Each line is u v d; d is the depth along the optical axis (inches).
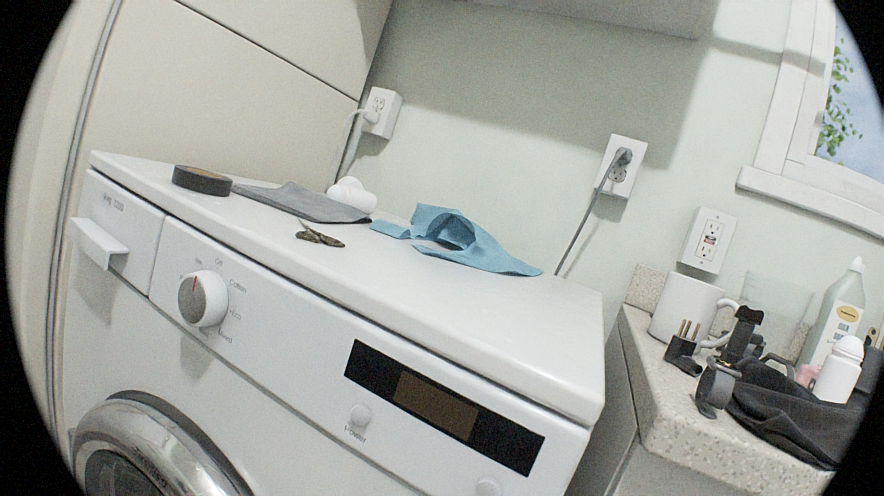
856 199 25.74
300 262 12.24
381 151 41.50
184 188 16.50
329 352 11.63
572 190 34.28
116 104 20.49
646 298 31.14
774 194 27.85
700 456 10.03
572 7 32.85
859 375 15.08
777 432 9.86
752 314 17.35
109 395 16.84
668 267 31.32
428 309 11.31
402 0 41.10
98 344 17.21
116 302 16.48
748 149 29.20
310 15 30.88
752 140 29.09
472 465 9.92
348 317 11.47
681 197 31.07
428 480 10.36
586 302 22.79
